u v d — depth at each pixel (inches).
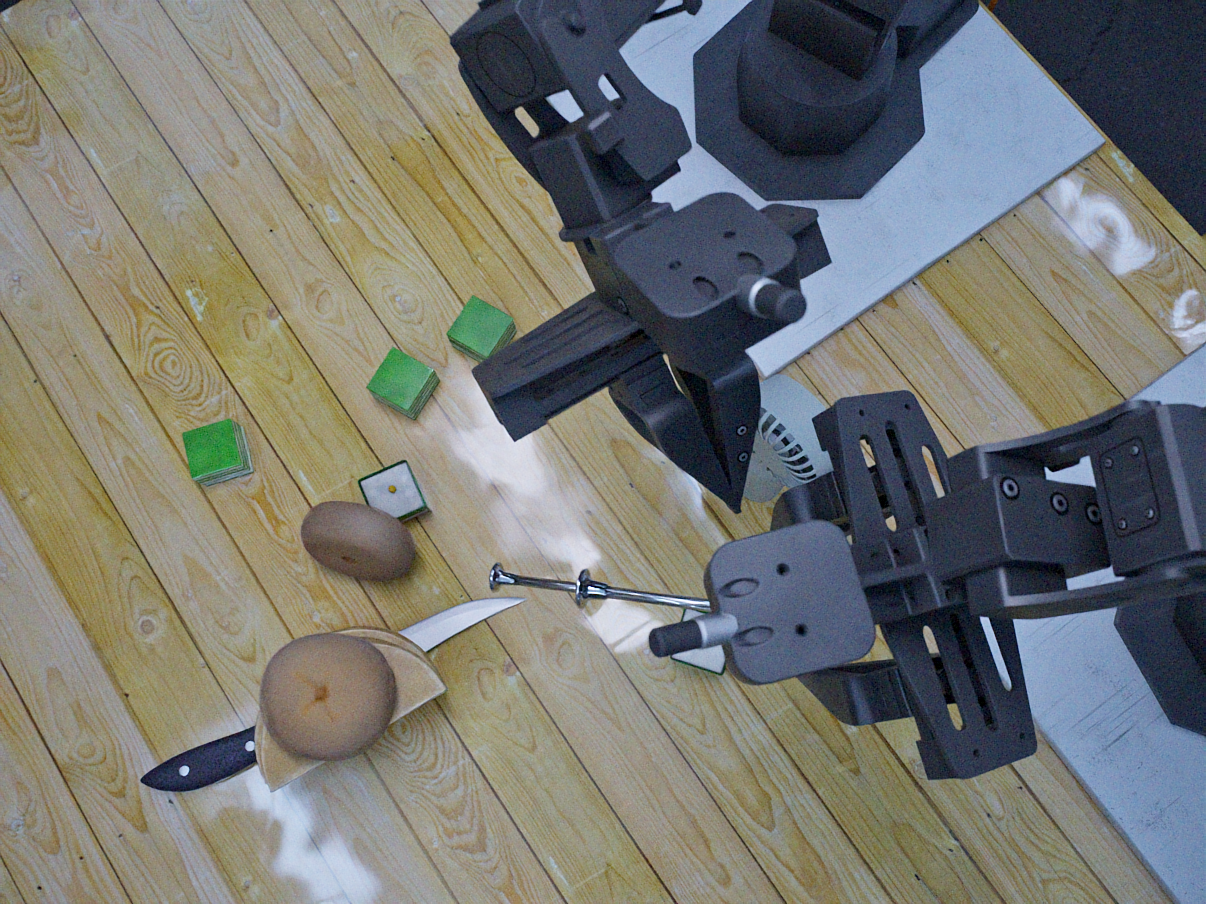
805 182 34.45
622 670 31.52
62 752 31.27
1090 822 30.19
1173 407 11.36
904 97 35.14
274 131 36.26
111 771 31.10
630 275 12.15
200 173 35.92
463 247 35.04
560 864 30.21
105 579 32.53
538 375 14.68
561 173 14.76
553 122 15.79
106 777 31.06
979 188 34.65
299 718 26.22
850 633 12.47
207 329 34.50
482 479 33.06
